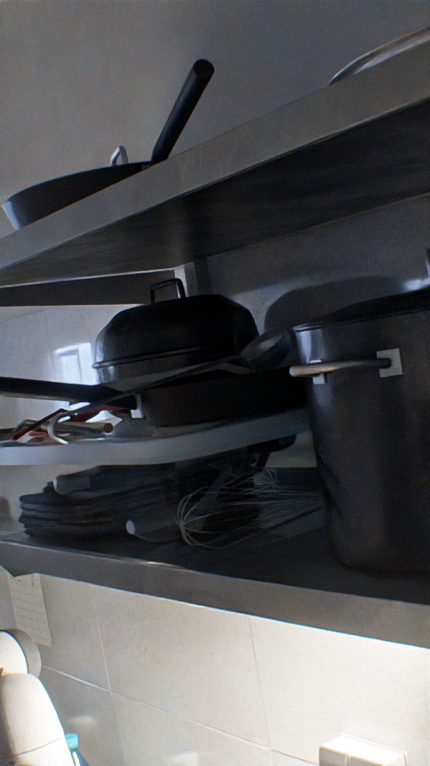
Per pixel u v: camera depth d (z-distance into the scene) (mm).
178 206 1059
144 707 2184
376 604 847
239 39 1593
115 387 1221
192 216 1153
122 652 2226
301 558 1049
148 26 1792
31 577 2557
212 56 1656
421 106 745
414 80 727
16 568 1465
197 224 1231
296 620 940
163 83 1781
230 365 1264
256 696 1826
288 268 1577
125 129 1904
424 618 803
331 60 1435
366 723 1586
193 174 966
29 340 2366
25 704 1430
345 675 1611
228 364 1263
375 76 758
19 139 2268
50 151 2157
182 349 1407
